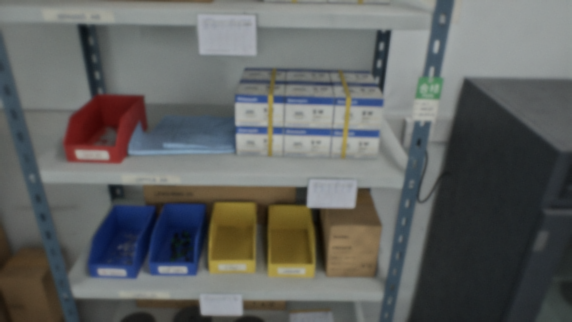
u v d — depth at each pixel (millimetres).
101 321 1816
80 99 1363
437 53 827
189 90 1352
